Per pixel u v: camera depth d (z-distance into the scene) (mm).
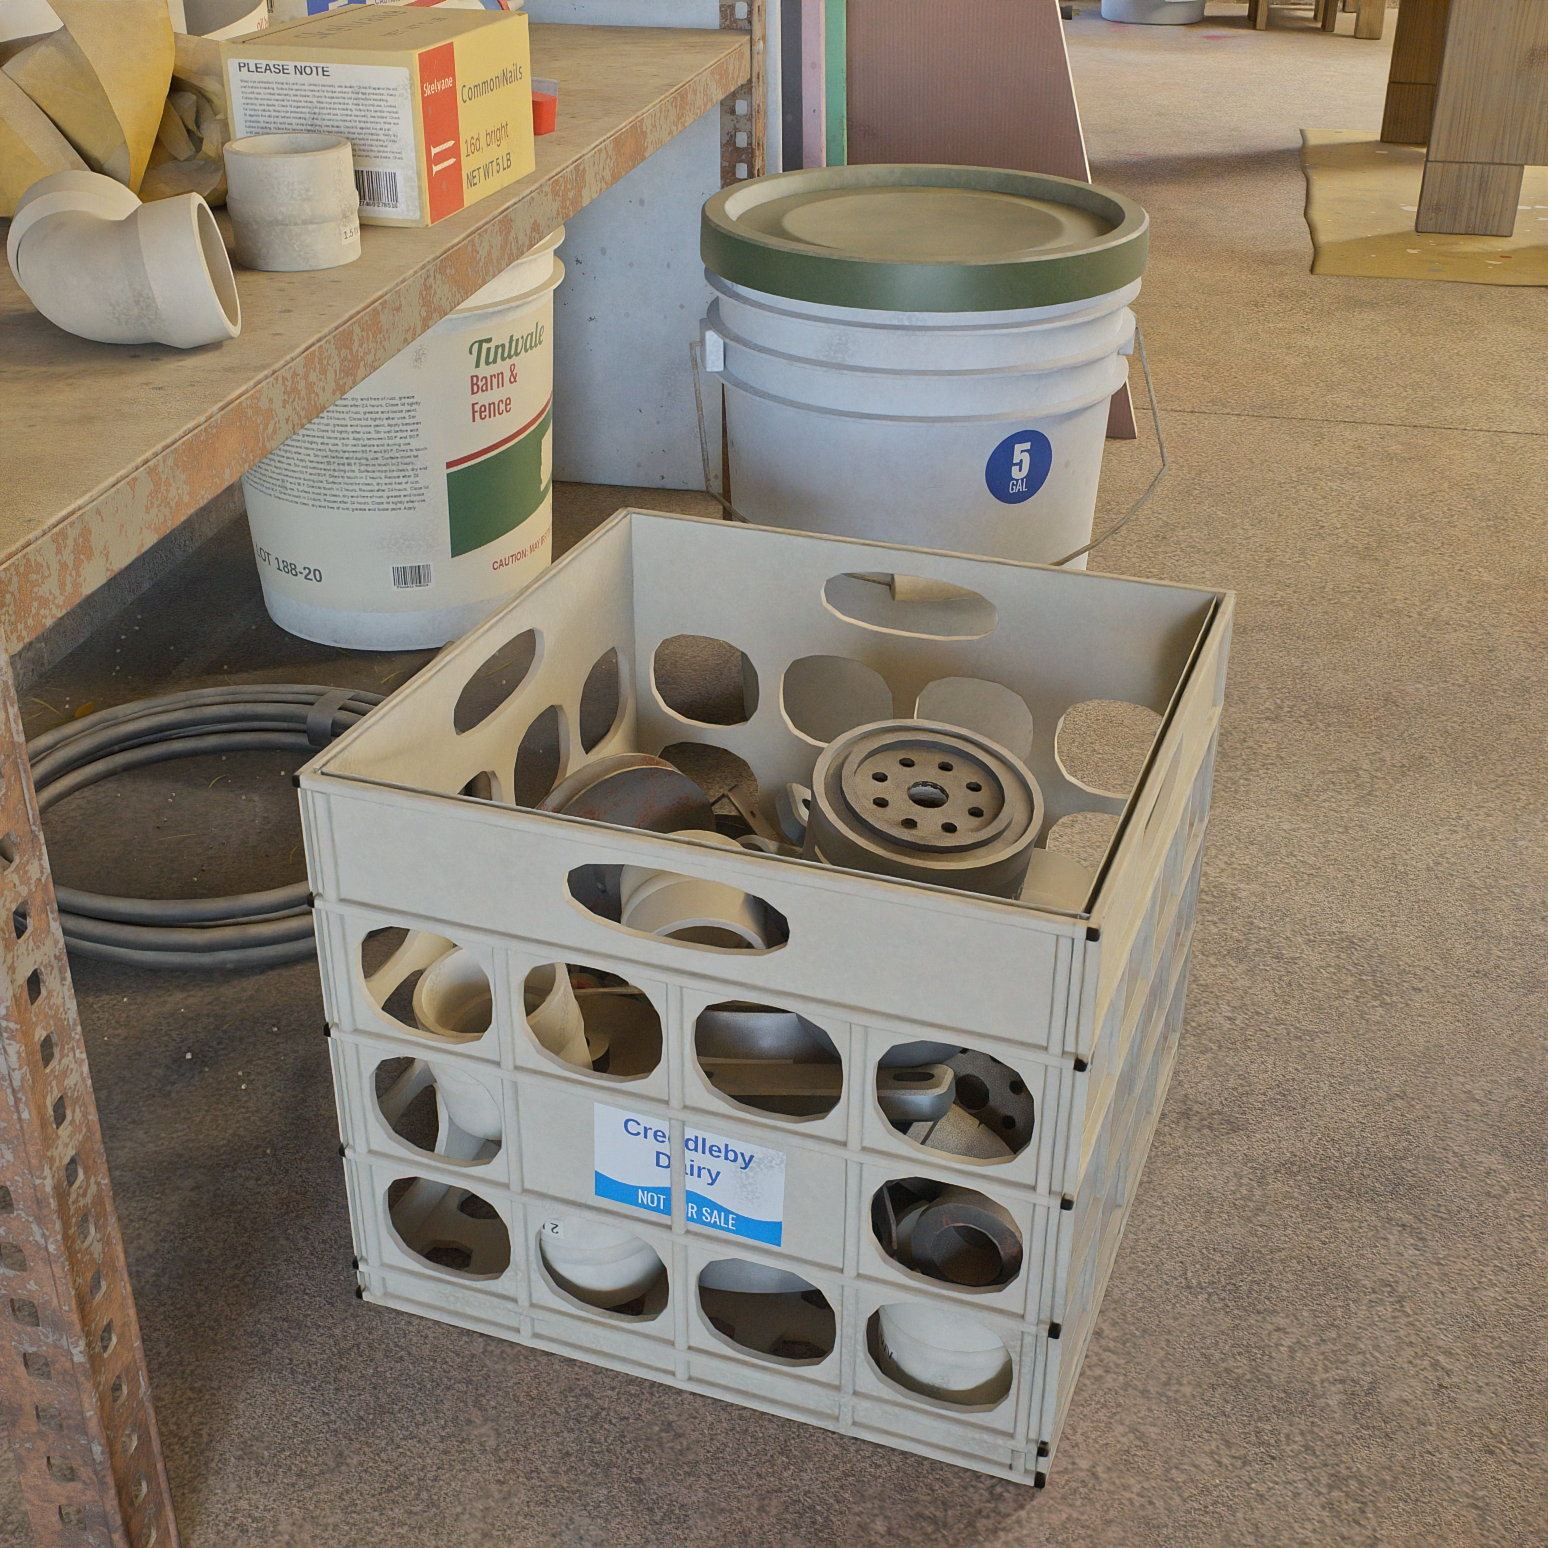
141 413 729
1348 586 1706
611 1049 961
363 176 984
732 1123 802
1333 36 4632
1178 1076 1091
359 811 801
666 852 752
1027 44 1790
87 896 1169
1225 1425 868
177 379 766
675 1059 798
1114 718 1479
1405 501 1892
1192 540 1799
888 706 1345
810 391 1251
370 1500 829
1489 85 2765
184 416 726
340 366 846
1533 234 2869
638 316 1814
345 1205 992
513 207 1052
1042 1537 814
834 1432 863
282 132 985
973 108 1840
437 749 898
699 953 774
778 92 1679
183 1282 943
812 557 1037
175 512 713
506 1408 874
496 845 785
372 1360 899
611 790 998
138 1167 1017
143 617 1631
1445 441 2049
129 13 934
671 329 1815
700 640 1598
